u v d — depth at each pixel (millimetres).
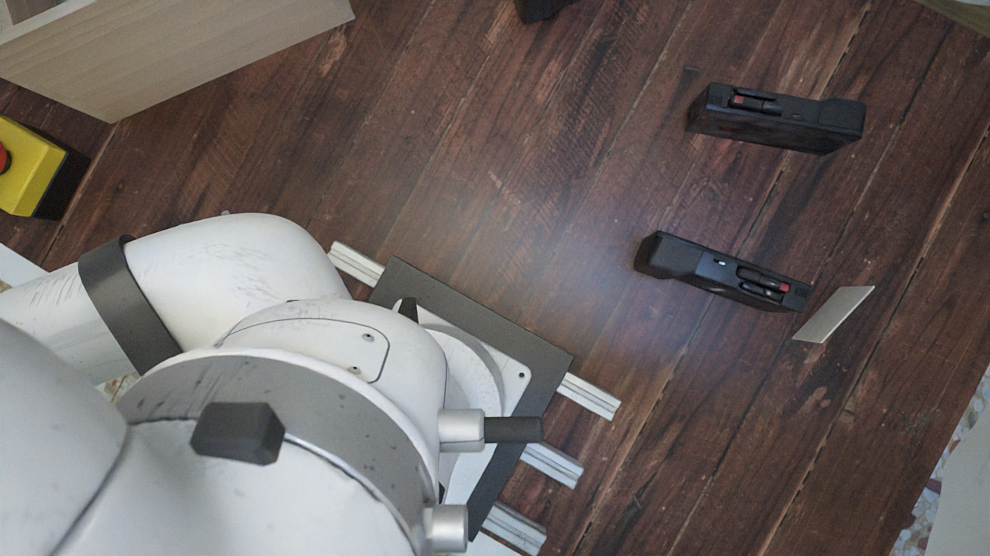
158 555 65
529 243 526
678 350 513
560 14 536
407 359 153
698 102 488
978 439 481
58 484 59
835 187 513
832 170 514
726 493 504
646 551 506
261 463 93
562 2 525
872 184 512
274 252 236
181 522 73
